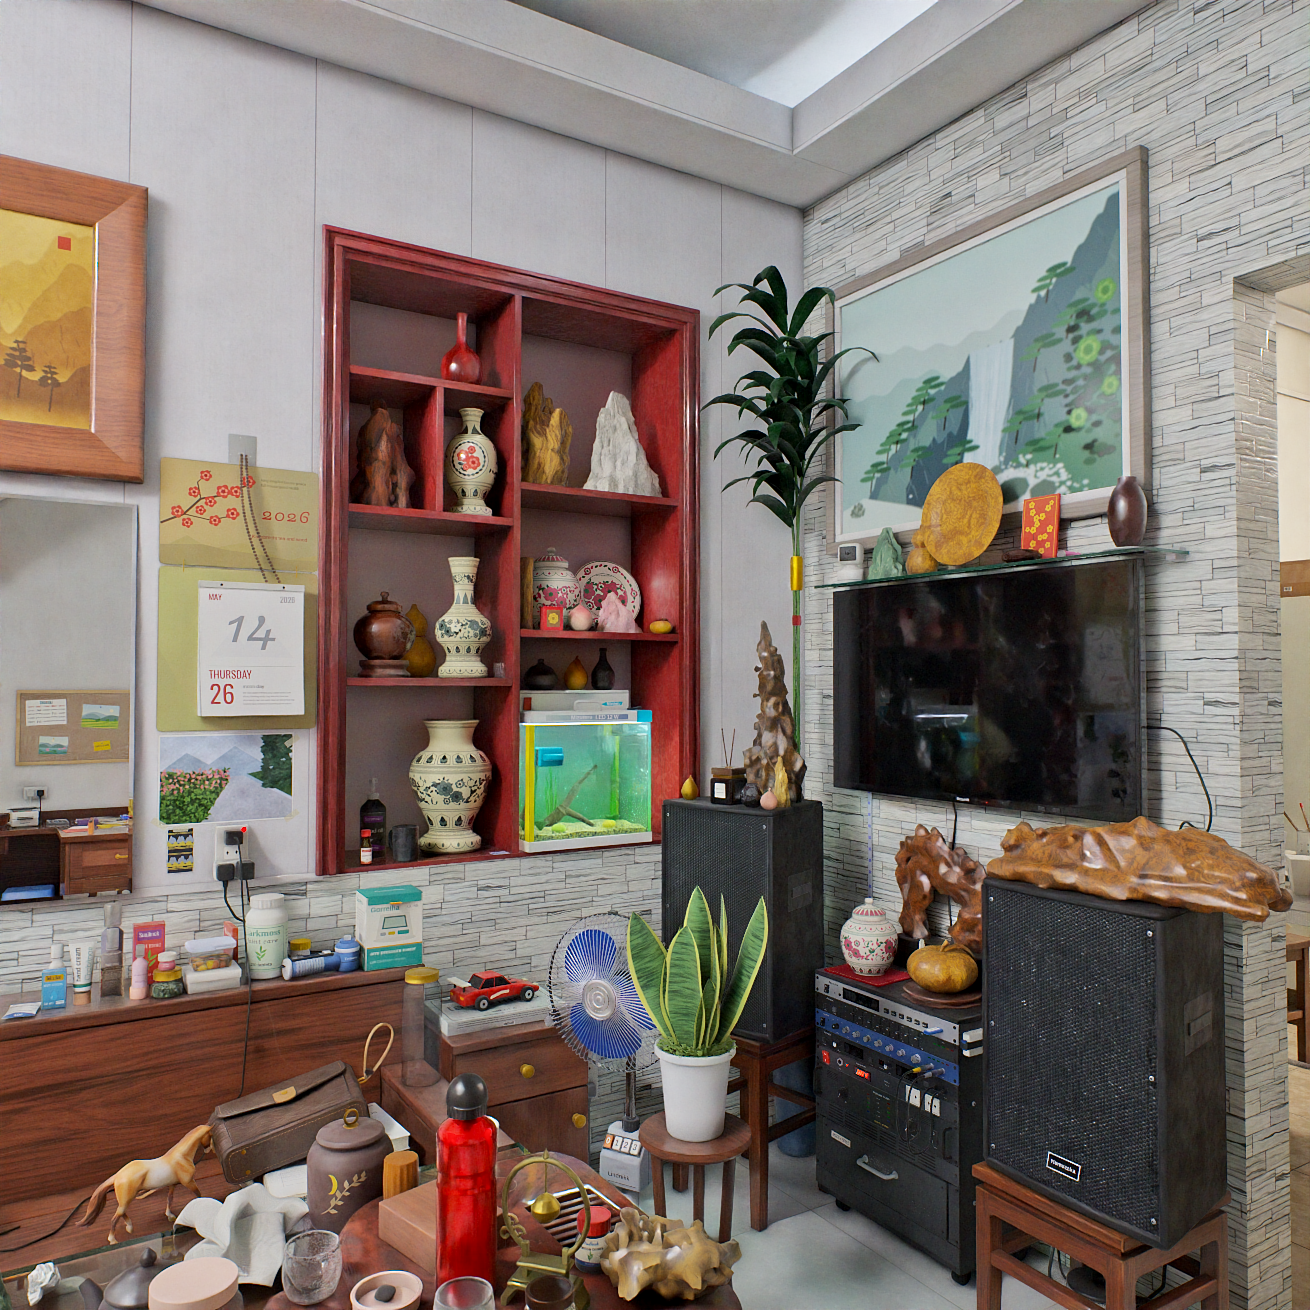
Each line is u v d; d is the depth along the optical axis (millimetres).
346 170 2550
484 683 2705
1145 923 1821
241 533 2398
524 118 2782
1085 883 1946
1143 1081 1853
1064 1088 1945
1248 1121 2099
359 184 2566
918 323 2866
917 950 2505
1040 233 2529
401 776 2863
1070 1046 1935
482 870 2691
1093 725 2301
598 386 3219
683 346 3058
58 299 2211
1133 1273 1842
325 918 2479
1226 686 2140
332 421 2506
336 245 2514
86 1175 2010
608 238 2937
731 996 2086
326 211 2522
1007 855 2129
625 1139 2312
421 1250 1304
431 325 2939
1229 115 2154
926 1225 2382
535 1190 1502
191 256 2359
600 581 3155
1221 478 2156
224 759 2369
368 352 2843
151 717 2294
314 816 2473
